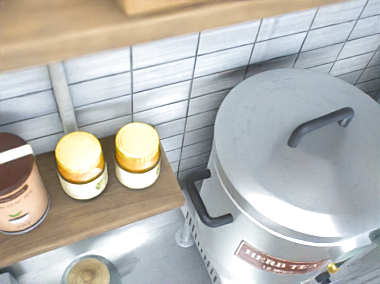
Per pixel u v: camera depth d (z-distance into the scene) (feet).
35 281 3.230
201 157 2.948
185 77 2.145
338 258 1.914
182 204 2.139
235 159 1.882
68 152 1.840
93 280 2.889
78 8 0.839
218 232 2.291
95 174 1.900
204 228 2.502
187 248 3.500
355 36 2.465
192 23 0.895
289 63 2.420
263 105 2.044
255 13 0.947
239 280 2.495
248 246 2.111
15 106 1.839
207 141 2.793
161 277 3.346
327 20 2.229
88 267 2.937
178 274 3.373
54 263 3.307
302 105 2.044
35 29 0.794
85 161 1.824
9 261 1.879
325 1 1.011
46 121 1.999
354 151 1.924
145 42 0.886
